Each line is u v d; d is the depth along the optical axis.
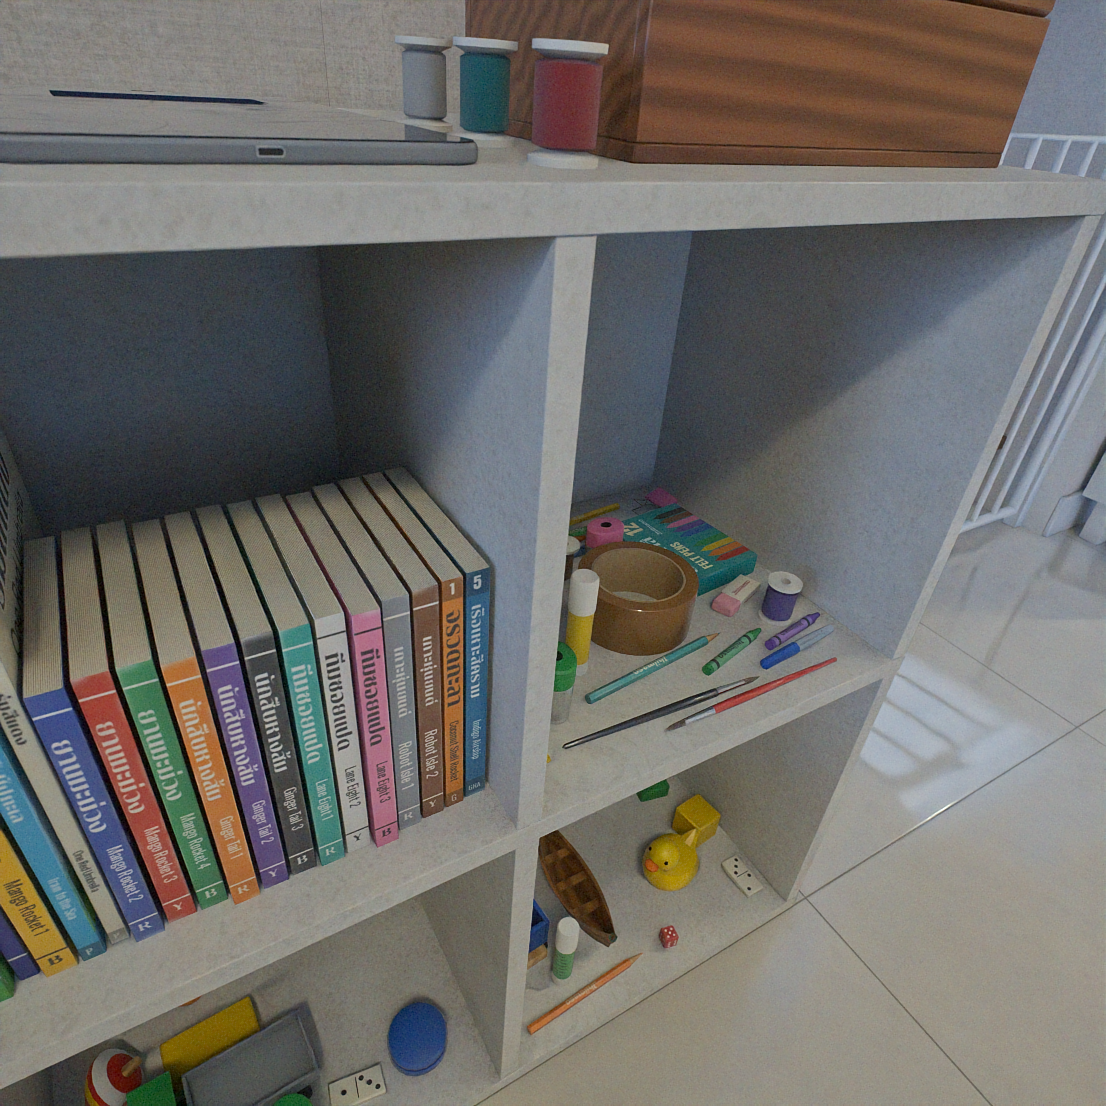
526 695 0.398
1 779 0.305
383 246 0.426
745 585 0.688
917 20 0.365
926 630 1.313
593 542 0.680
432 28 0.534
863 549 0.628
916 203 0.353
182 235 0.208
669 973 0.761
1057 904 0.877
